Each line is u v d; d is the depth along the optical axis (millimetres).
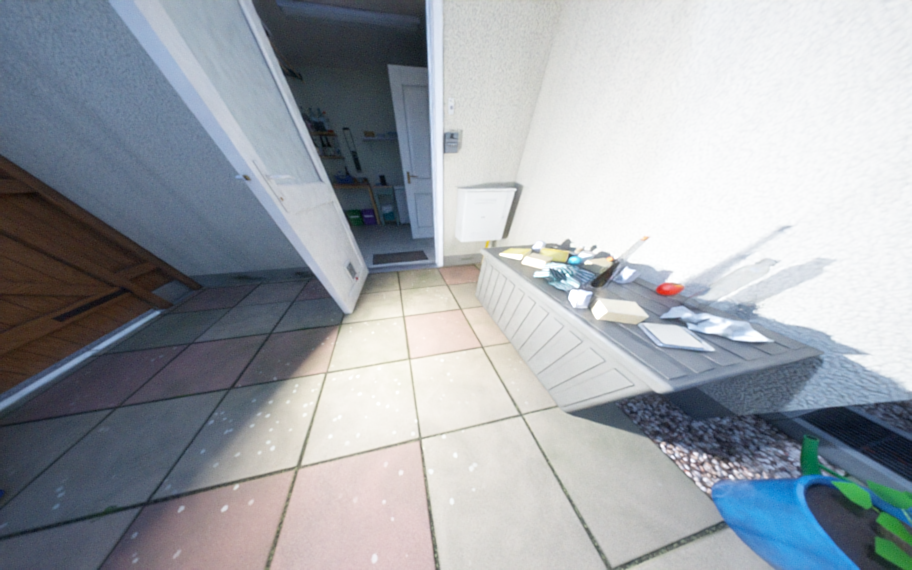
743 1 505
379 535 531
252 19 759
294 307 1468
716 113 580
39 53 773
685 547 512
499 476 635
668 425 764
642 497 591
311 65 2440
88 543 523
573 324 615
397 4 1585
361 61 2363
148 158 1058
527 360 971
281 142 873
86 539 529
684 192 676
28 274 964
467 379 938
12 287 908
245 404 841
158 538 530
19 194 998
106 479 634
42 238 1010
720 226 617
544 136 1189
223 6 657
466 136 1255
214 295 1623
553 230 1276
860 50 398
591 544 517
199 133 1023
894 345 424
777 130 497
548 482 621
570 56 945
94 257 1195
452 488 611
